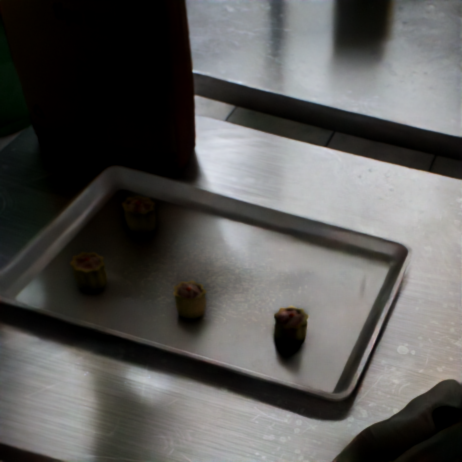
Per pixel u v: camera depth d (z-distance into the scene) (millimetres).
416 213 1020
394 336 864
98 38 902
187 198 987
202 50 1205
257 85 1156
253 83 1158
